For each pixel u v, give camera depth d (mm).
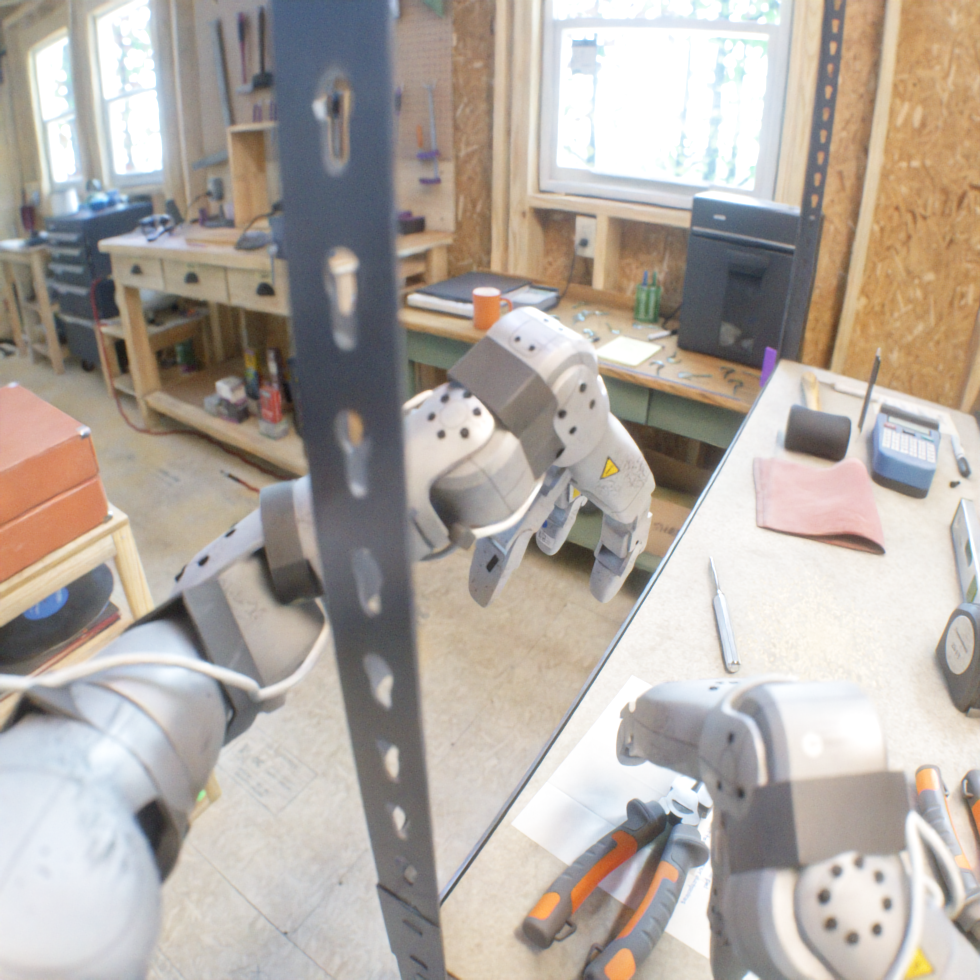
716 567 632
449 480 280
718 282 1534
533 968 315
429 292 1933
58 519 877
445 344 1833
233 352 3240
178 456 2724
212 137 2727
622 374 1518
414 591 172
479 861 372
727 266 1504
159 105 2899
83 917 114
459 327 1777
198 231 2484
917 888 154
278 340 3274
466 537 292
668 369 1537
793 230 1378
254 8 2280
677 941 325
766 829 179
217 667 240
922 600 582
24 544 832
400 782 222
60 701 167
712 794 229
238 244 1909
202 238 2189
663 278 2032
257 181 2448
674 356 1606
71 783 142
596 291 2019
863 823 170
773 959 160
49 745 150
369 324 141
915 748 430
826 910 157
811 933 156
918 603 579
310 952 1061
